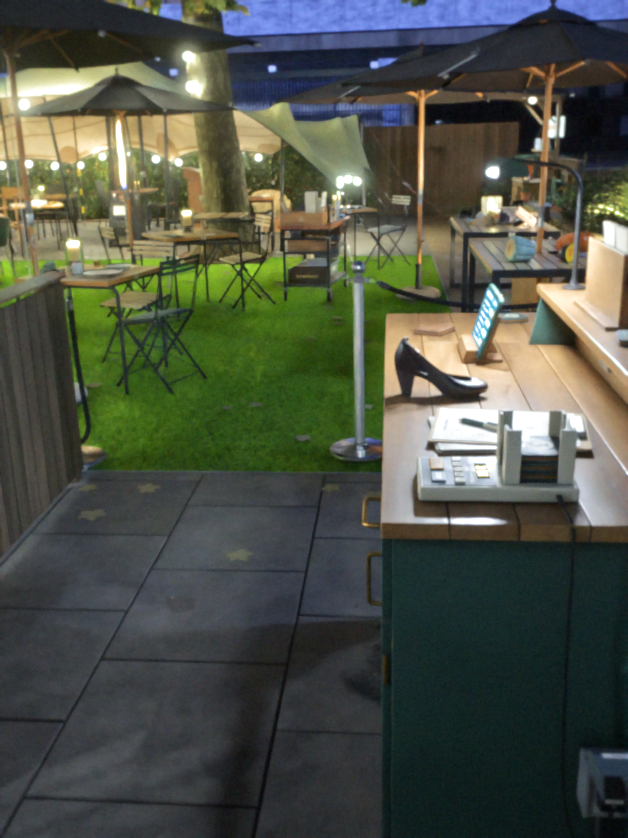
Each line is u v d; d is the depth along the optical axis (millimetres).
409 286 8827
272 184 17669
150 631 2863
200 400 5420
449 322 2905
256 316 7992
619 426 1832
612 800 1465
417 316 3019
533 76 6754
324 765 2228
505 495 1454
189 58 11023
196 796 2133
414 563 1446
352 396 5424
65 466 3936
